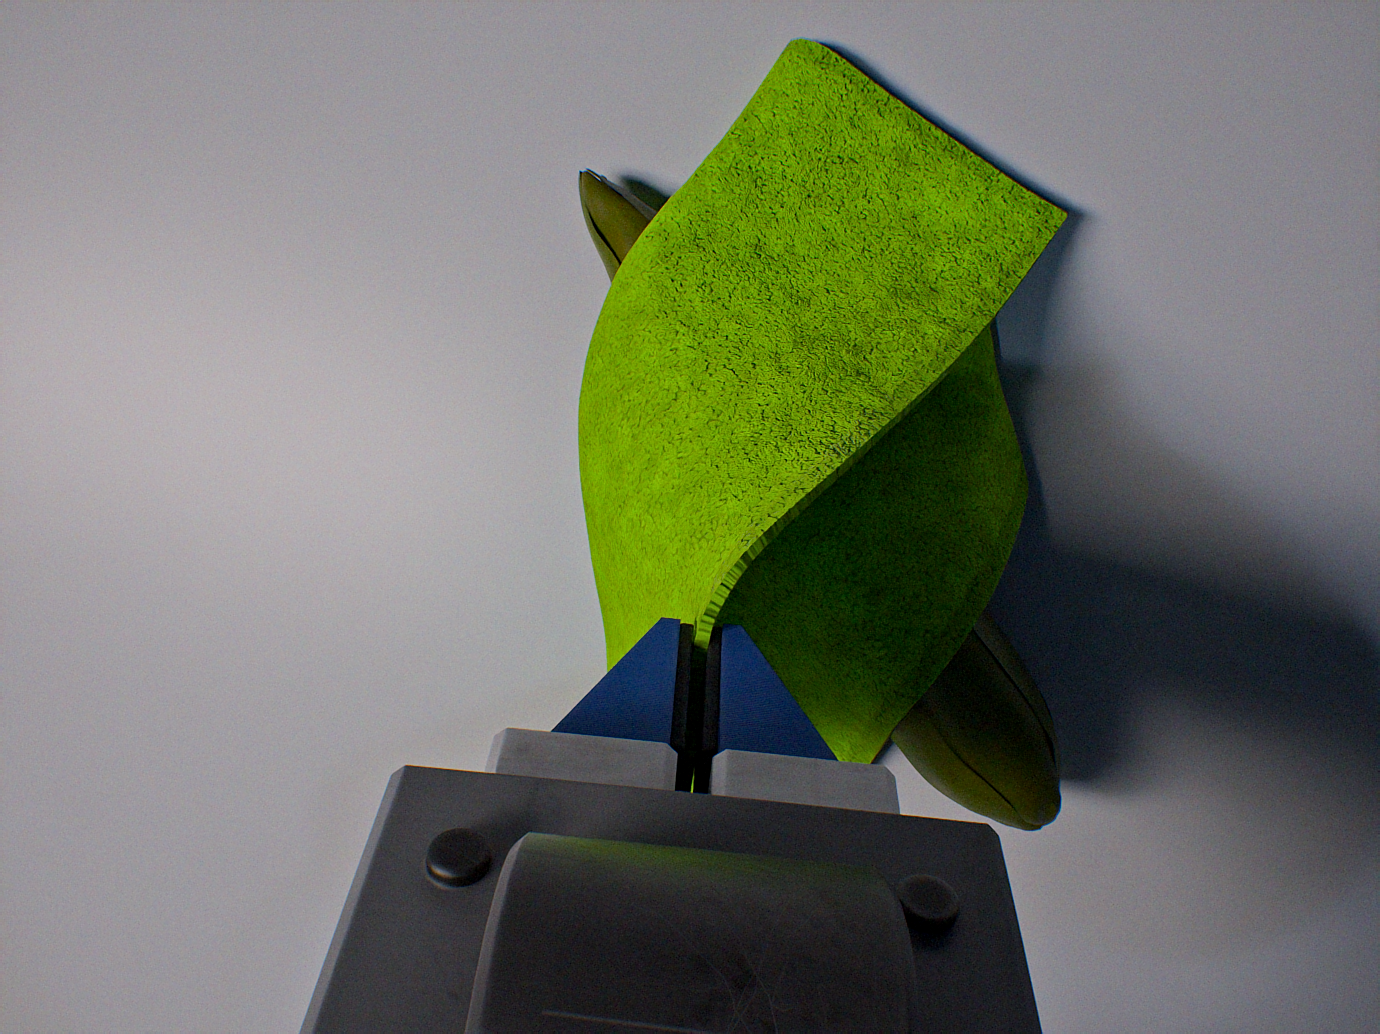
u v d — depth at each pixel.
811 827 0.124
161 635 0.318
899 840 0.123
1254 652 0.285
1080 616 0.288
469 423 0.300
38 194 0.305
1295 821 0.289
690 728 0.173
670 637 0.173
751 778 0.142
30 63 0.301
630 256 0.252
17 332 0.311
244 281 0.302
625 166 0.286
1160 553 0.284
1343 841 0.288
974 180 0.267
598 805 0.123
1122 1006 0.301
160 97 0.298
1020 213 0.265
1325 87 0.265
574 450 0.298
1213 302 0.275
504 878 0.094
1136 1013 0.301
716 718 0.161
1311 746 0.286
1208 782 0.290
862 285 0.247
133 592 0.317
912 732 0.261
